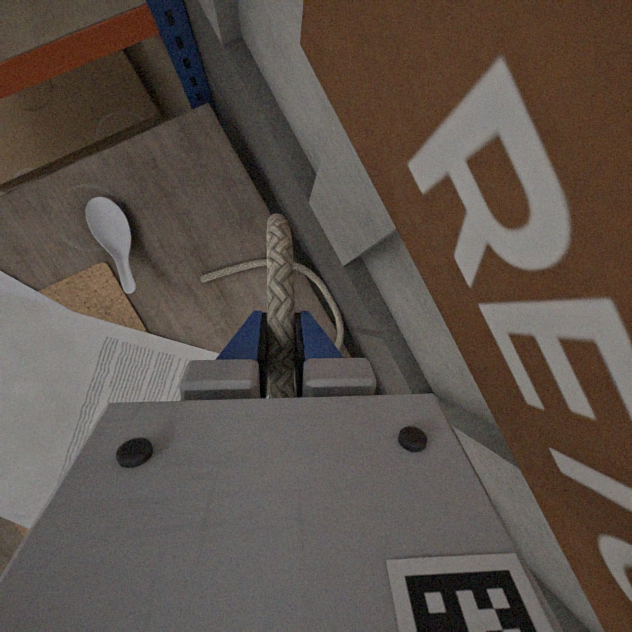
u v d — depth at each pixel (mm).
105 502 59
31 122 718
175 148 498
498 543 59
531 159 88
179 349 506
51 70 403
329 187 285
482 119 96
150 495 61
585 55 67
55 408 479
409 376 401
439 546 57
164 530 56
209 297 513
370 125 151
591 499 148
